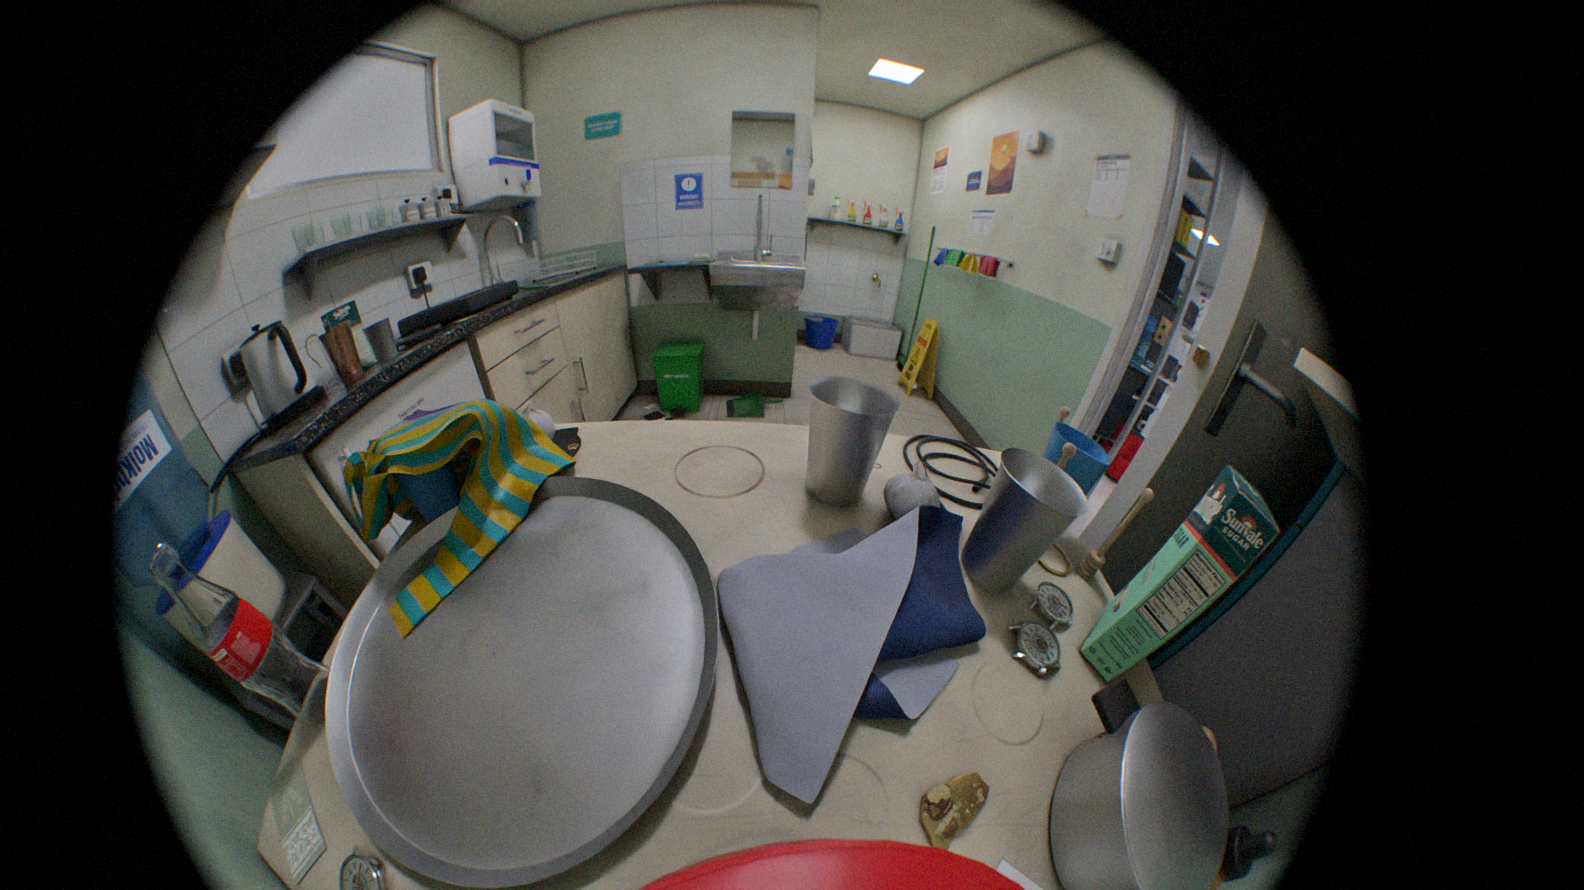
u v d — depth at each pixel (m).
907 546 0.244
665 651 0.213
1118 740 0.113
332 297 0.488
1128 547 0.333
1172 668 0.318
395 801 0.124
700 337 1.940
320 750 0.128
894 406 0.256
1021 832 0.131
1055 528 0.185
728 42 0.653
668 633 0.221
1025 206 0.989
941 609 0.225
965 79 0.753
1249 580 0.190
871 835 0.143
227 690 0.274
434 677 0.184
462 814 0.131
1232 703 0.186
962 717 0.184
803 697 0.167
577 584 0.244
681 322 1.871
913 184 1.997
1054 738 0.166
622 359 1.840
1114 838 0.080
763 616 0.198
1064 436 0.274
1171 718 0.104
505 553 0.262
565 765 0.161
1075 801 0.118
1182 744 0.091
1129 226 0.505
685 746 0.161
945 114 1.225
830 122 1.679
